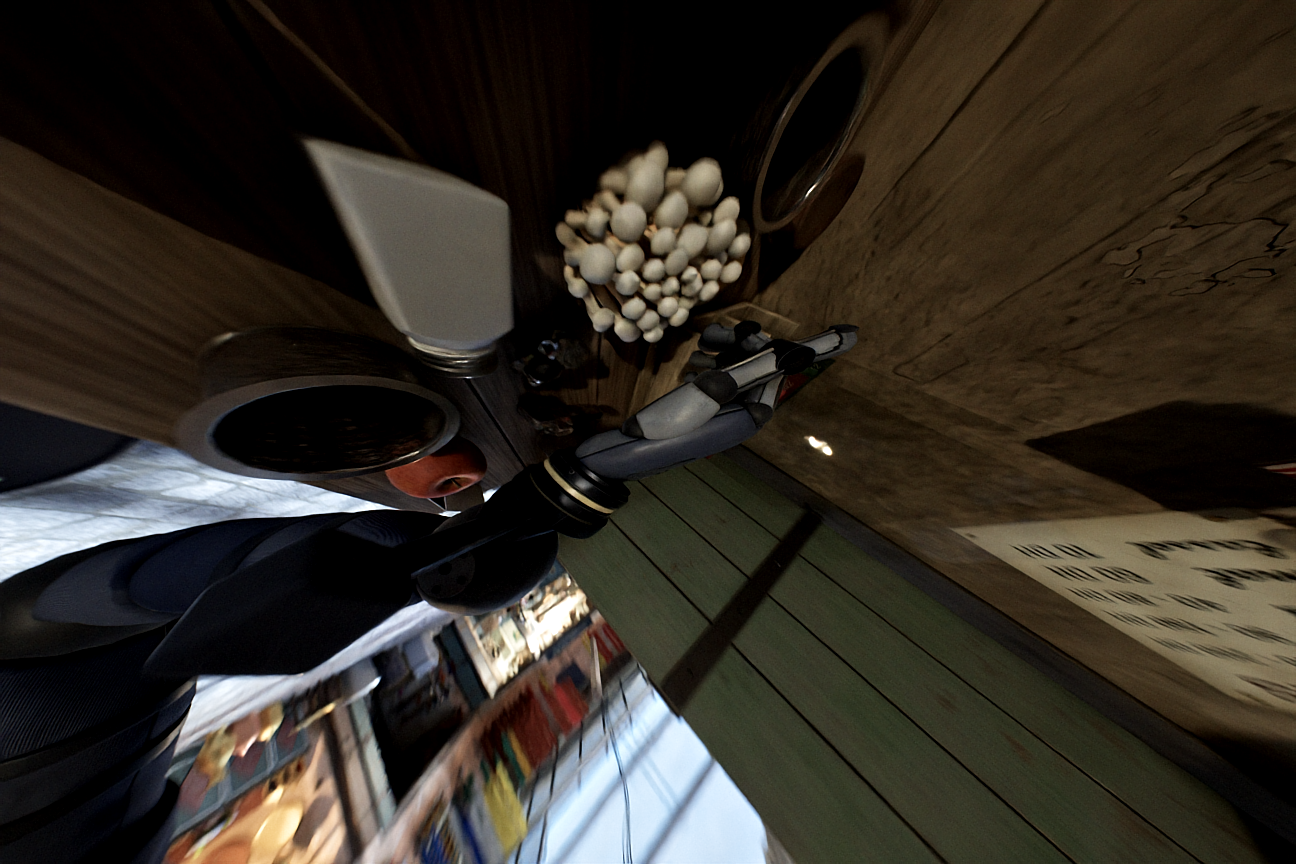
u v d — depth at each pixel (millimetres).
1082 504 256
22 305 74
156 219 75
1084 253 184
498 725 5502
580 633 7232
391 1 70
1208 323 170
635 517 436
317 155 63
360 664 4030
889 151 213
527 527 119
